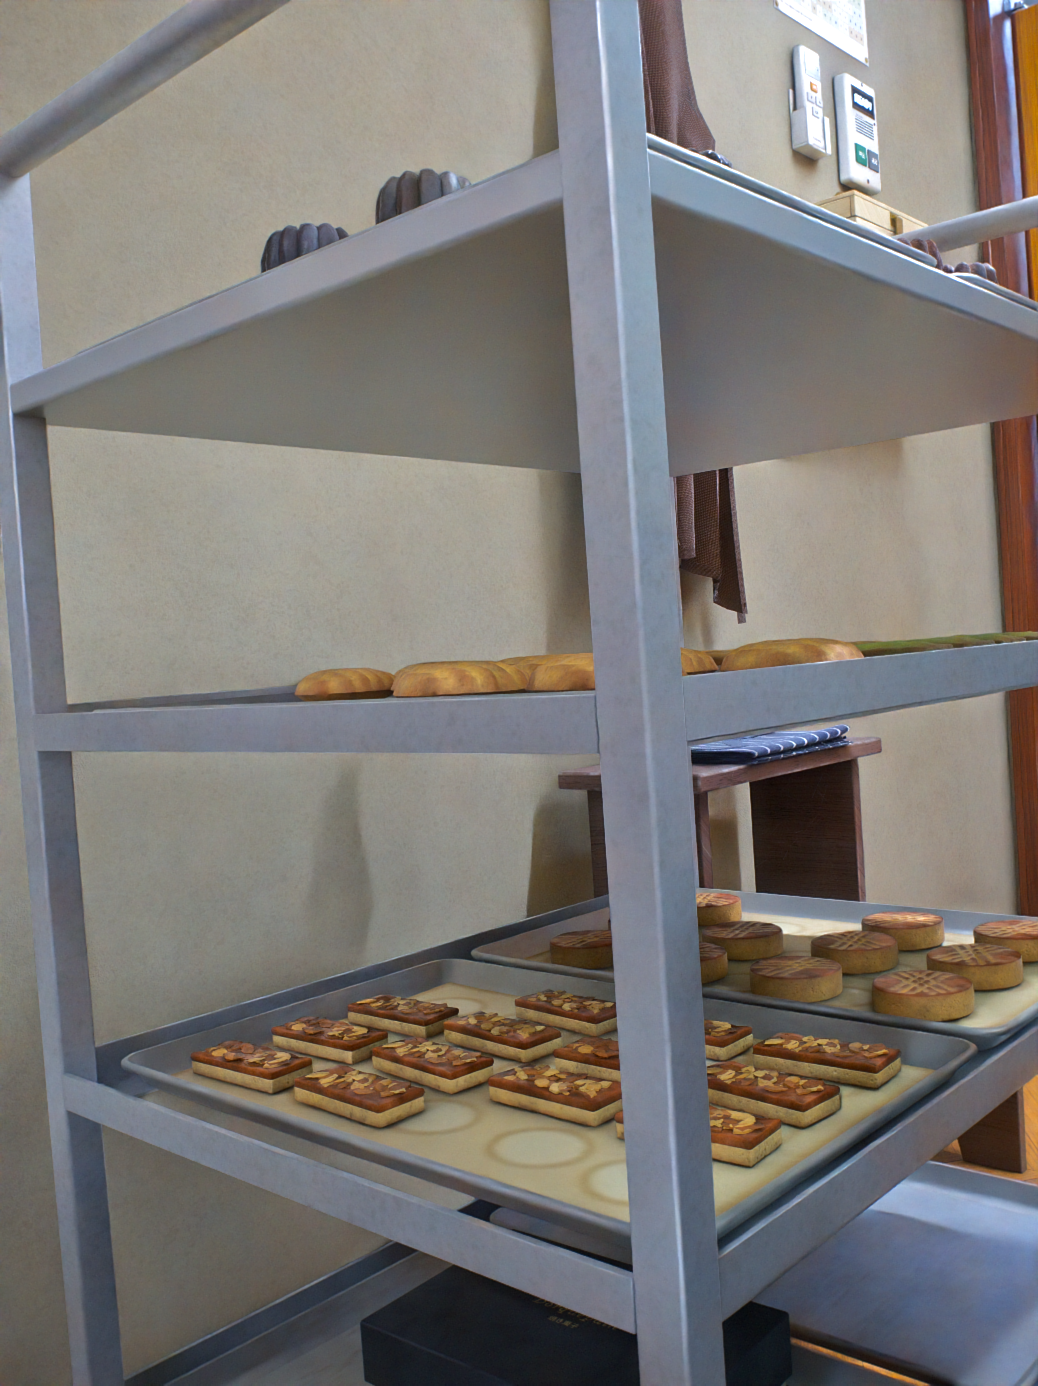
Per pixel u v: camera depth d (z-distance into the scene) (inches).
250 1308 43.96
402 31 51.15
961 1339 29.88
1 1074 37.74
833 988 31.03
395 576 50.03
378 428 31.73
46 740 26.91
